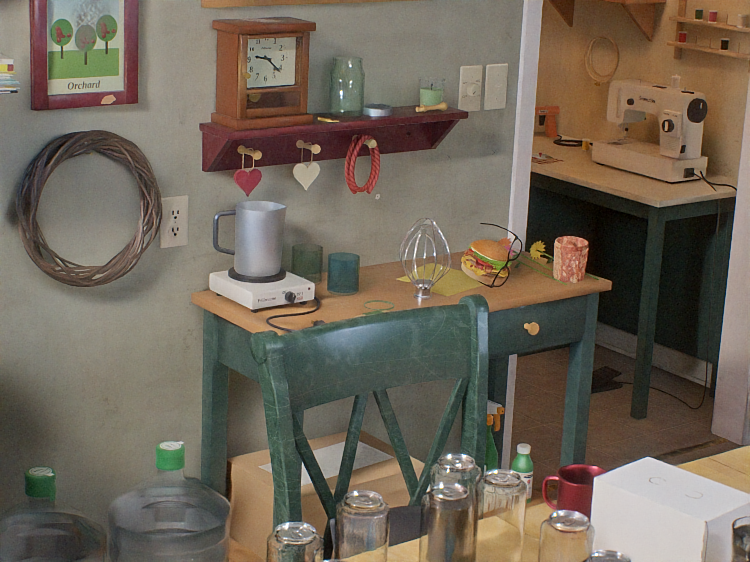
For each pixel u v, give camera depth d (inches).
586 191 208.54
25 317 135.09
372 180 150.90
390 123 147.11
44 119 131.71
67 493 141.82
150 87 136.88
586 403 157.40
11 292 133.74
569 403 157.54
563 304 151.60
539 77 239.64
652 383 219.86
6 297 133.58
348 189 152.31
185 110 139.50
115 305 140.07
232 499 150.21
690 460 193.14
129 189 138.08
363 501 87.43
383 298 145.05
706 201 203.80
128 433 144.13
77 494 142.47
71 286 137.00
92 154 133.30
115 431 143.25
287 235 149.34
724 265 210.39
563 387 216.65
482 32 157.50
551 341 151.85
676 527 91.69
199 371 147.13
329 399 109.73
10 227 132.24
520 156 163.67
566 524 85.60
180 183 141.00
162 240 141.10
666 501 92.64
